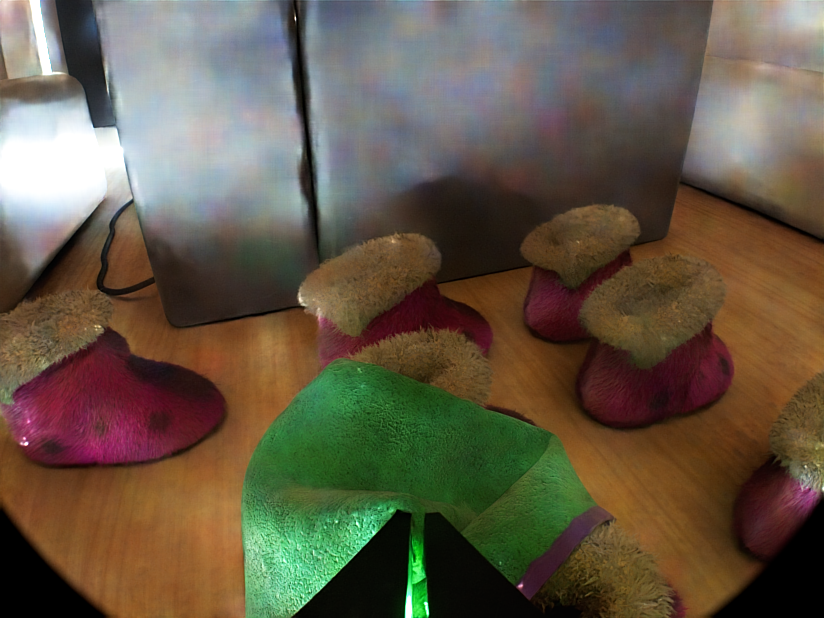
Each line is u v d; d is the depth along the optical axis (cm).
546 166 48.6
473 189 46.7
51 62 94.0
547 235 39.0
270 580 13.9
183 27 32.5
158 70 33.0
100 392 26.7
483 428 18.6
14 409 25.2
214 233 39.5
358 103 39.2
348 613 7.7
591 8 43.0
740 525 21.9
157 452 28.0
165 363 32.2
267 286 43.2
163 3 31.3
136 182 35.7
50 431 24.9
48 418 24.6
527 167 47.9
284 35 35.2
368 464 17.9
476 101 42.9
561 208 51.7
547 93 45.1
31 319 26.2
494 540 13.1
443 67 40.5
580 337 39.7
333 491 15.6
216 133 36.3
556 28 42.6
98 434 26.3
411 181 43.9
